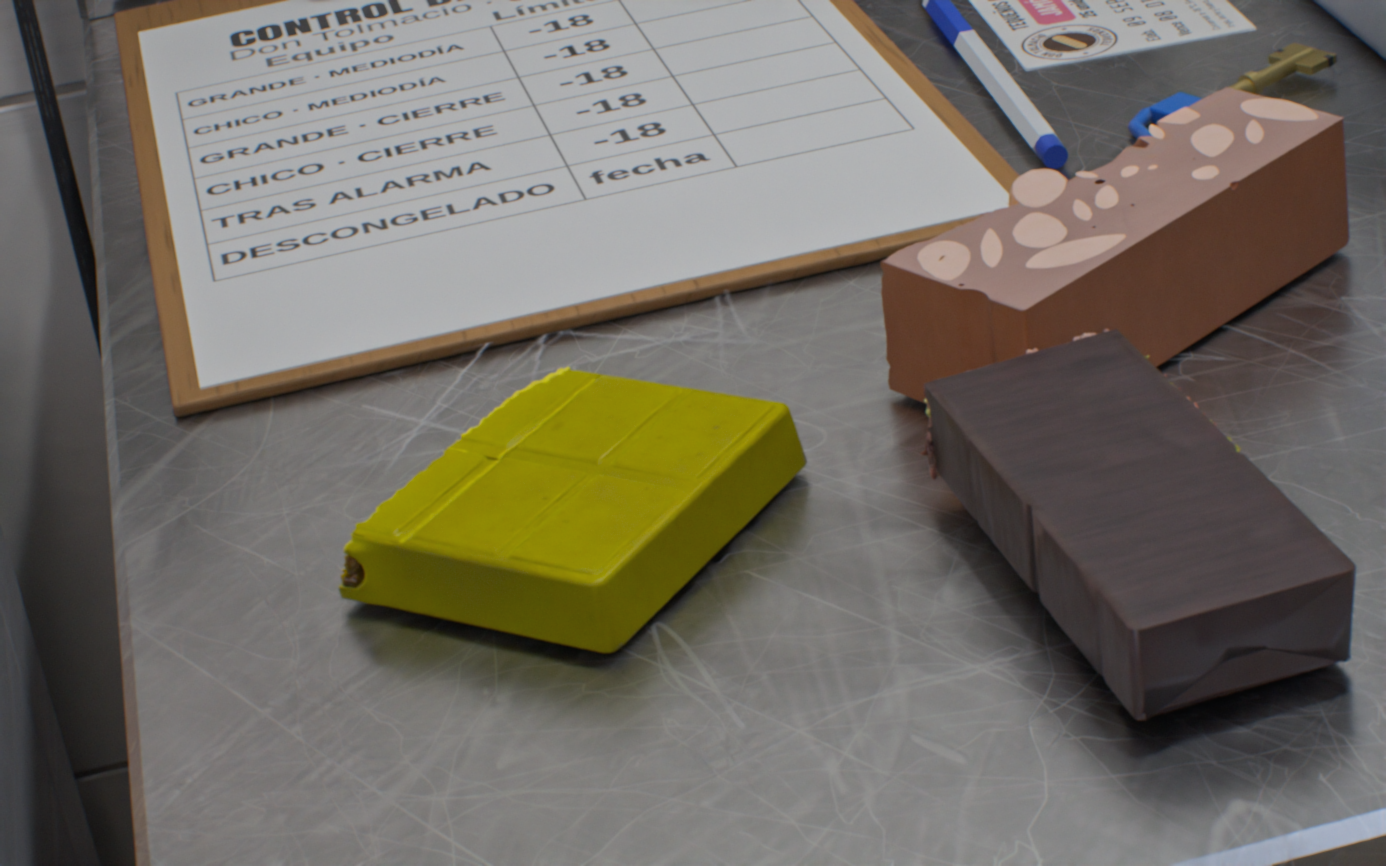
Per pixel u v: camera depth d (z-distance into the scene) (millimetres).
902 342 623
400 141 800
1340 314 641
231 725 547
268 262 735
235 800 524
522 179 763
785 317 676
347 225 750
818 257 695
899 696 526
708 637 553
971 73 803
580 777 516
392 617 576
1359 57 777
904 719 519
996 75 779
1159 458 544
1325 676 513
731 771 512
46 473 1052
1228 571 506
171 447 657
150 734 548
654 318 685
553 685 545
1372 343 626
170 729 548
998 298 594
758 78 808
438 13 896
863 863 482
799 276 694
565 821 504
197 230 761
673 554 564
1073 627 526
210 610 588
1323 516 563
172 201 783
